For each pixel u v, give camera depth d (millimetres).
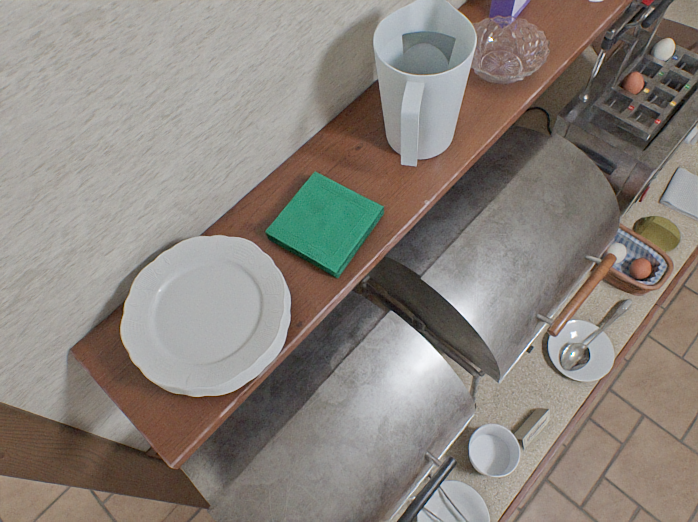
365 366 810
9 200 544
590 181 960
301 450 763
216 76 653
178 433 677
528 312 912
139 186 664
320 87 824
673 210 1360
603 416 2004
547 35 948
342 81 858
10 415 715
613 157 1214
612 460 1937
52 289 656
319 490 755
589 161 966
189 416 686
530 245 907
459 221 923
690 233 1328
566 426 1145
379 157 852
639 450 1944
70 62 508
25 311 645
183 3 561
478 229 903
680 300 2188
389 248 792
